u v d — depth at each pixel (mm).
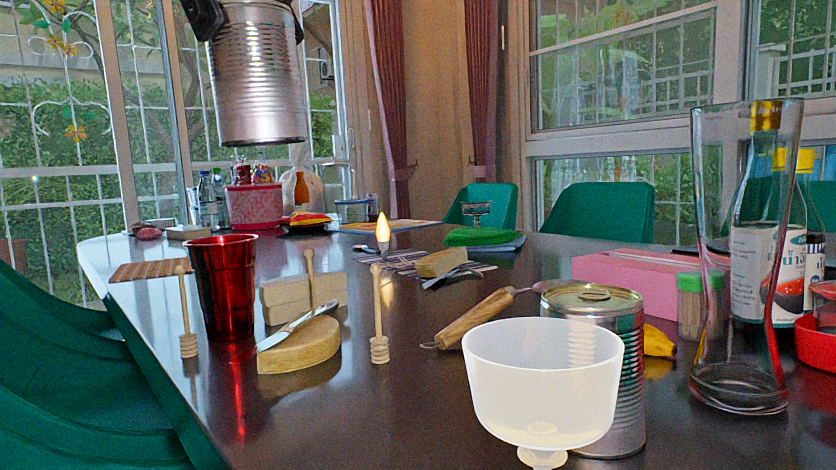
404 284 959
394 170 3256
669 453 387
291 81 445
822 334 508
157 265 1285
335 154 3414
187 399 523
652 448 394
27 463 758
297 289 762
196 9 411
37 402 1241
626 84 2584
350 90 3286
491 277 979
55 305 1780
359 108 3304
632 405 383
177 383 564
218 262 662
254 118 429
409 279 999
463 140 3576
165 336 729
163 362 629
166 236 1921
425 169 3645
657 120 2477
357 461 396
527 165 3161
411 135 3557
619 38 2588
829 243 814
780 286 582
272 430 450
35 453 762
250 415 480
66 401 1259
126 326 861
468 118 3509
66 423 915
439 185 3725
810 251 629
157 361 639
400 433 432
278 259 1301
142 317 835
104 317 1872
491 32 2971
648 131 2497
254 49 424
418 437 425
